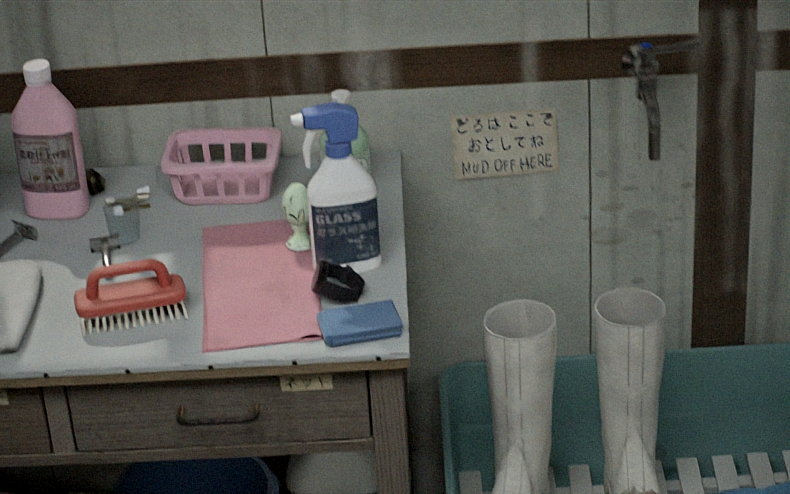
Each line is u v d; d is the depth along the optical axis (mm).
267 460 3377
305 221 2810
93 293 2673
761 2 2961
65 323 2708
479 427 3291
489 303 3227
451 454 3045
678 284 3215
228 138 3003
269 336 2648
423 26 2975
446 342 3264
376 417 2684
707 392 3272
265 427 2693
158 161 3084
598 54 3000
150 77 3008
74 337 2677
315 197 2710
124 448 2708
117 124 3050
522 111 3046
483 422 3290
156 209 2961
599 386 2967
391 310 2661
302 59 2997
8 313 2713
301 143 3073
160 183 3028
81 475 3389
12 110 3032
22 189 2940
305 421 2689
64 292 2776
